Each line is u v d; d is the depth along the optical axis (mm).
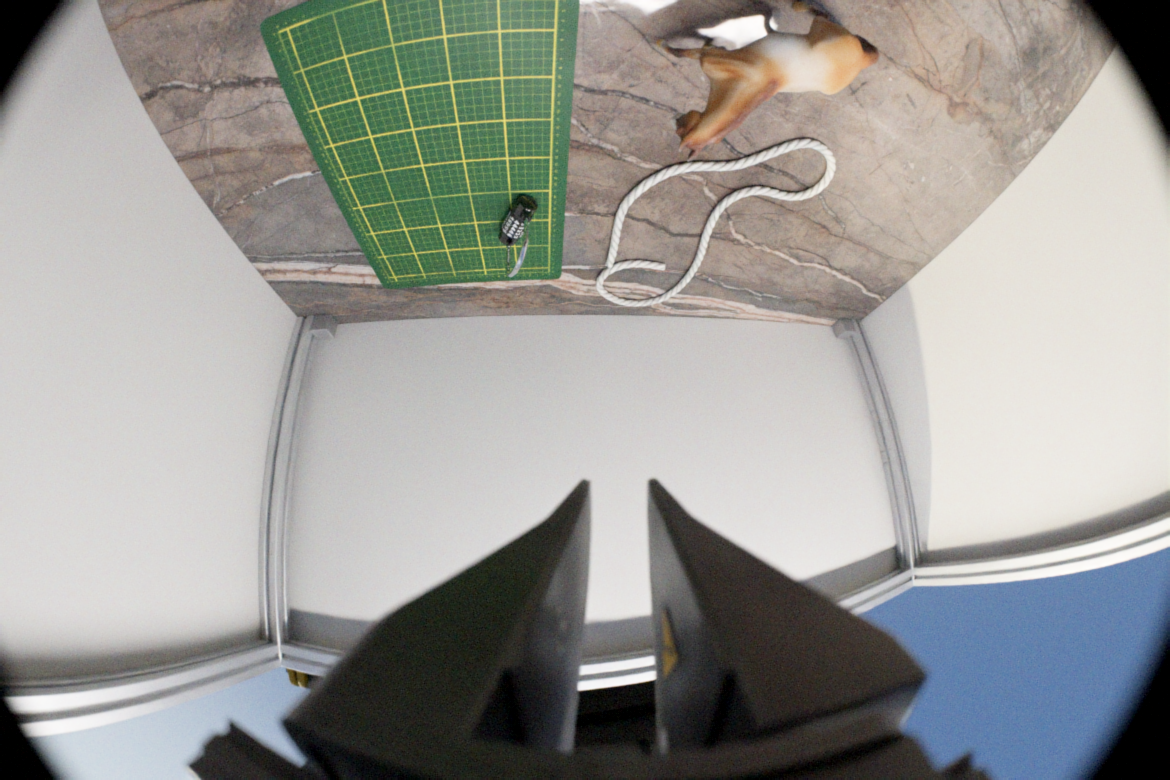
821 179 381
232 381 412
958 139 255
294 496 509
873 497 609
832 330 757
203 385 349
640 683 1492
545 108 311
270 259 441
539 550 59
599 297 643
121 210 168
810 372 702
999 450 373
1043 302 268
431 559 506
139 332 230
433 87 270
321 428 558
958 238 427
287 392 543
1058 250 217
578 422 611
